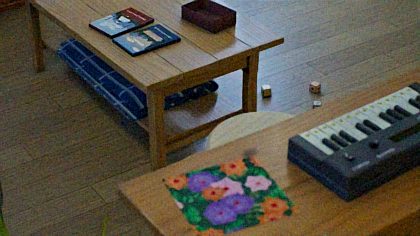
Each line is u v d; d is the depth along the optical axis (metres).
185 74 2.747
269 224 1.607
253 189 1.695
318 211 1.640
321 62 3.691
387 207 1.649
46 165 3.048
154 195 1.681
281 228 1.597
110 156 3.098
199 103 3.137
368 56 3.740
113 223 2.780
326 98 3.441
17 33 3.922
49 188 2.934
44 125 3.268
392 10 4.137
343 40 3.865
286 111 3.358
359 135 1.770
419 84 1.938
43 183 2.958
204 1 3.106
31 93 3.468
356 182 1.646
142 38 2.908
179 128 2.998
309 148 1.723
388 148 1.709
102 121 3.293
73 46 3.416
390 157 1.685
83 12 3.112
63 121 3.292
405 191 1.692
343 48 3.800
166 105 3.104
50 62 3.687
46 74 3.599
